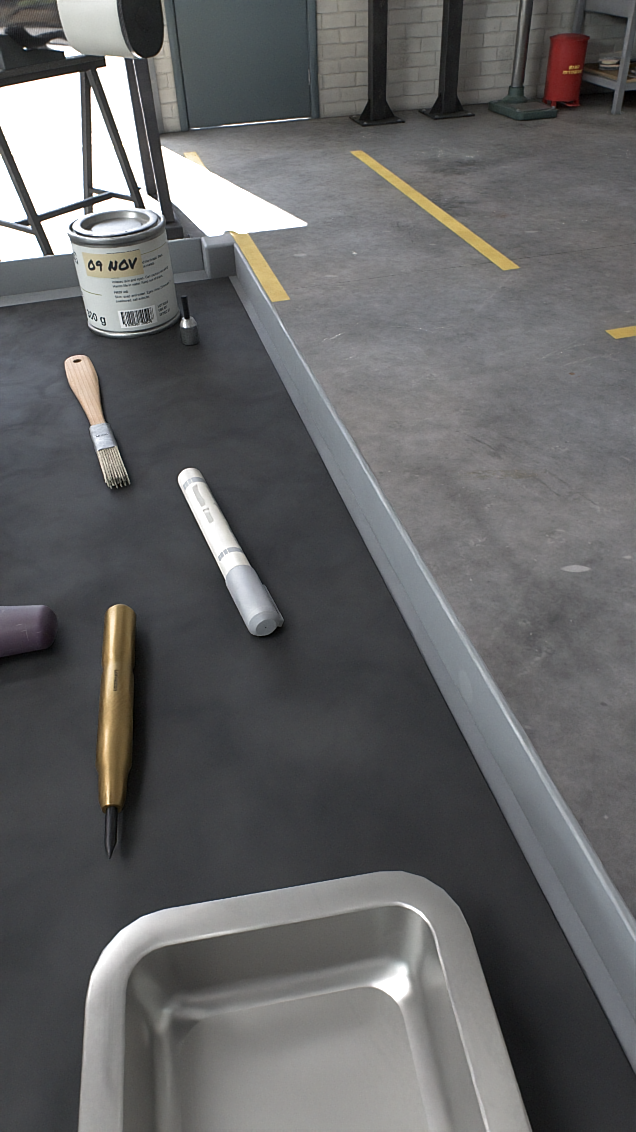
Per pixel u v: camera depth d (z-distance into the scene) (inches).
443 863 10.84
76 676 13.71
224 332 24.53
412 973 9.42
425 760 12.15
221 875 10.81
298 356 20.67
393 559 15.60
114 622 13.91
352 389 92.90
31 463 19.05
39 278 27.66
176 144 192.55
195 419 20.43
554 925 10.14
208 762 12.25
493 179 159.85
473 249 128.41
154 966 8.88
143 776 12.09
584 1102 8.63
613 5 197.73
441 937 8.72
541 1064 8.93
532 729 54.40
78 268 23.57
